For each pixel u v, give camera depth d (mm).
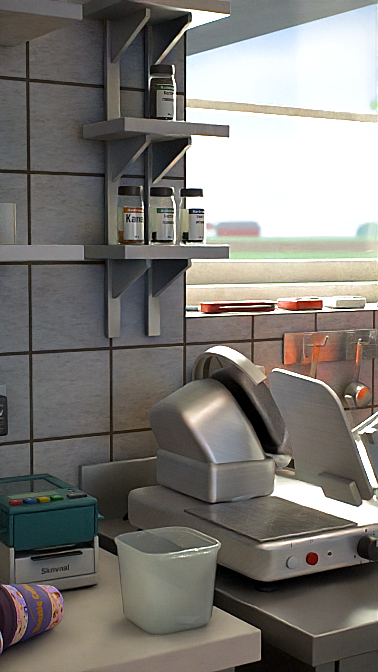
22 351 1801
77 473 1872
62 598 1346
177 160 1832
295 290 2353
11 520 1449
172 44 1823
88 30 1822
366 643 1378
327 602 1457
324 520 1580
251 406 1735
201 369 1828
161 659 1275
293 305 2160
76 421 1864
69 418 1856
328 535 1531
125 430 1918
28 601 1284
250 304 2081
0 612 1247
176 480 1767
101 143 1850
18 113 1766
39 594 1312
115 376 1898
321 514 1615
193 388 1746
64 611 1418
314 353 2087
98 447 1890
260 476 1731
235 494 1707
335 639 1349
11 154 1765
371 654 1412
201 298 2225
